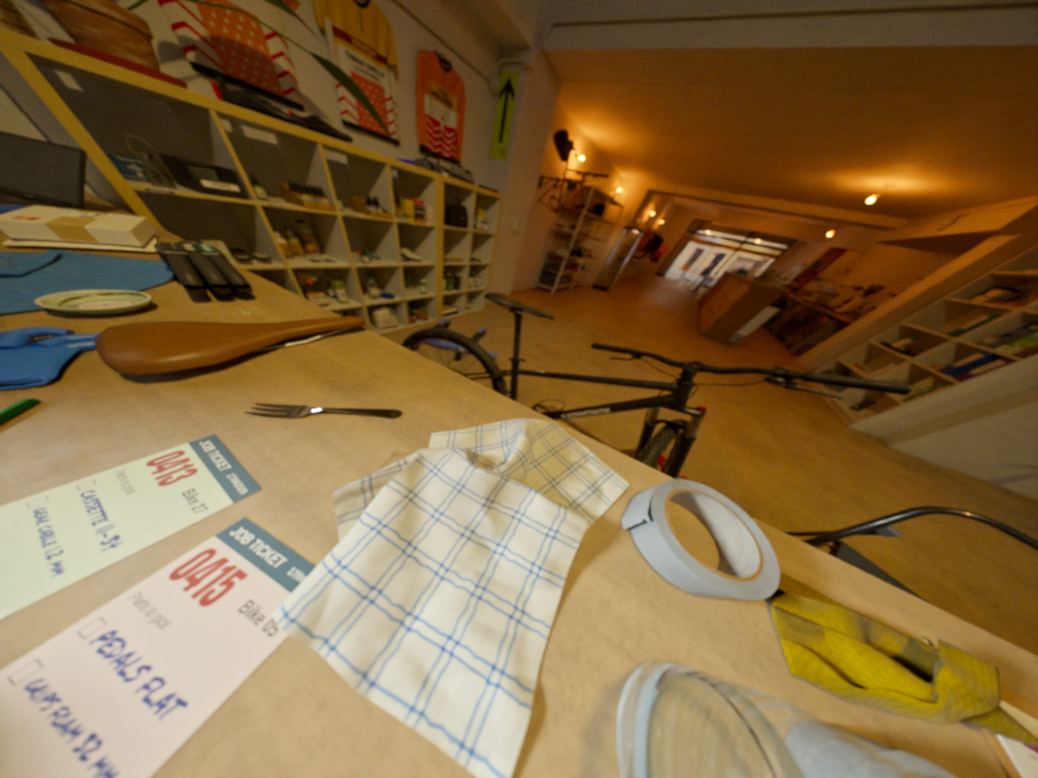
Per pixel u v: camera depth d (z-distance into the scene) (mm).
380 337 459
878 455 2031
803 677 174
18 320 319
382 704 133
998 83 1291
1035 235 2288
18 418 220
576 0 1610
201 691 126
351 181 1656
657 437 813
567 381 2069
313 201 1279
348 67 1321
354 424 284
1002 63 1190
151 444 223
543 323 3167
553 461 292
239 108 923
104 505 180
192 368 307
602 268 5616
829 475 1690
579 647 166
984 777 153
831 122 1885
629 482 289
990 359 1842
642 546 224
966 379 1848
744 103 1896
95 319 349
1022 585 1247
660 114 2314
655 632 180
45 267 436
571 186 3081
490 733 131
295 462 234
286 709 127
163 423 241
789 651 184
